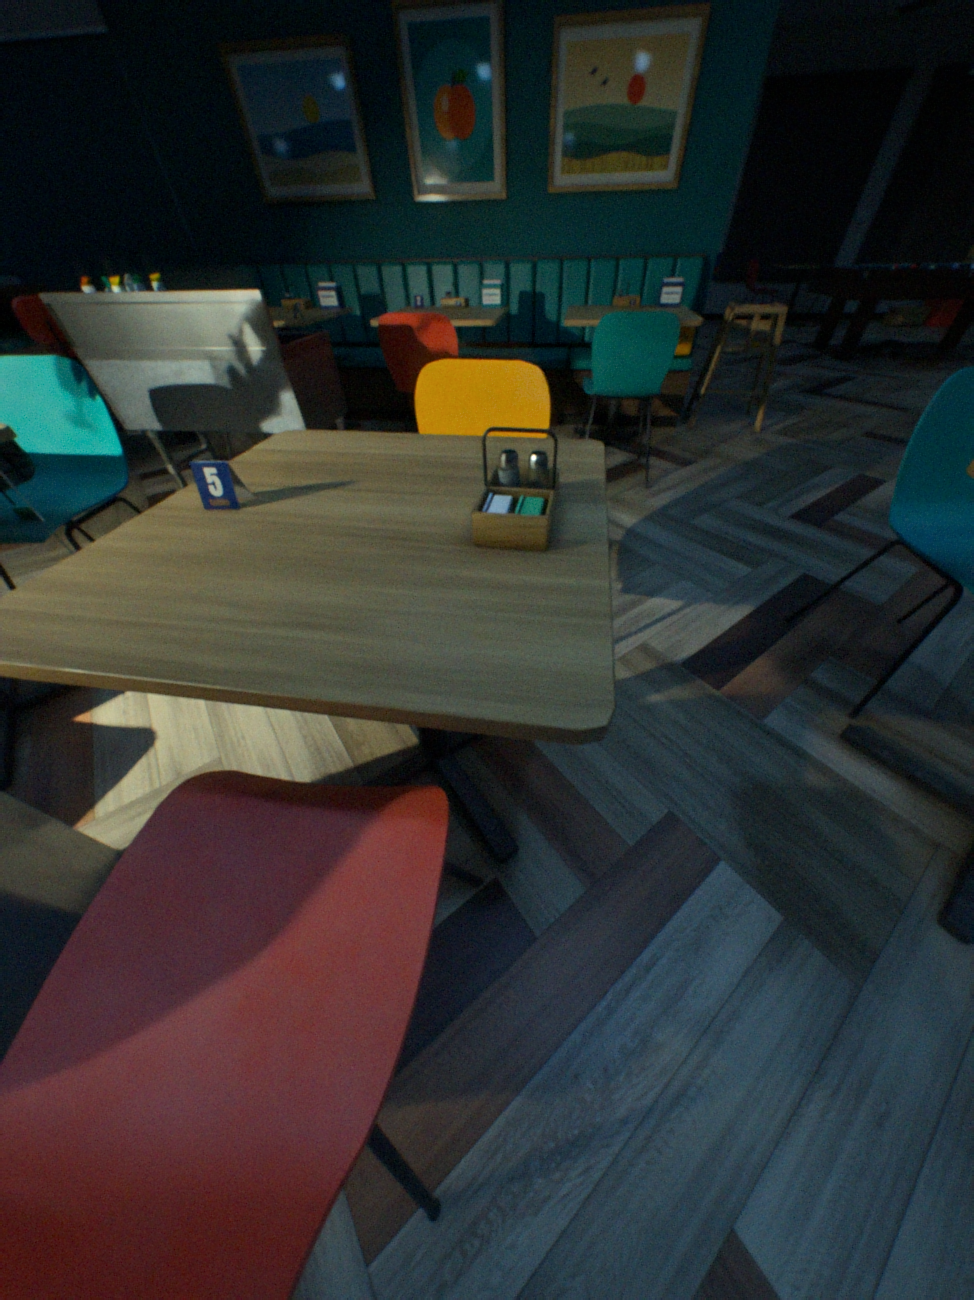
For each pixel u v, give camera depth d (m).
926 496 1.170
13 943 0.585
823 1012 0.775
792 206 6.444
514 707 0.366
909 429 3.105
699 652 1.458
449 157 2.709
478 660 0.408
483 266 2.979
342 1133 0.374
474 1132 0.677
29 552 2.026
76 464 1.471
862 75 5.518
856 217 6.467
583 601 0.472
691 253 2.883
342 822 0.584
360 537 0.585
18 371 1.319
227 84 2.622
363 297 3.186
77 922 0.655
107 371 1.710
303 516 0.634
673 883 0.935
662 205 2.742
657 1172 0.645
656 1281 0.577
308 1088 0.401
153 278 1.750
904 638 1.492
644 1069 0.725
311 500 0.674
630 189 2.693
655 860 0.970
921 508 1.177
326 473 0.755
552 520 0.579
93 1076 0.410
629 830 1.021
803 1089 0.705
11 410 1.377
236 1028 0.439
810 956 0.836
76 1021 0.437
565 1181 0.640
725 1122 0.680
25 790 1.124
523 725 0.356
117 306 1.556
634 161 2.618
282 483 0.726
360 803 0.606
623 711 1.280
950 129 5.760
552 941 0.861
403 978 0.452
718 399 3.776
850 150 5.997
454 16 2.333
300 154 2.787
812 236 6.638
